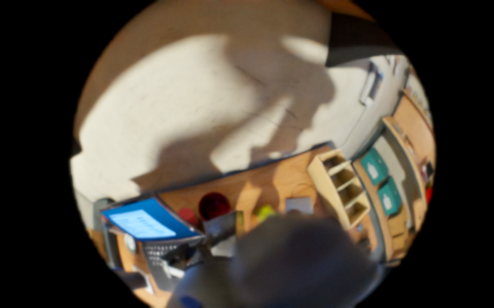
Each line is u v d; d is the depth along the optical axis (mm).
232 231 140
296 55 165
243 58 154
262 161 440
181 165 307
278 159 470
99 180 147
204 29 89
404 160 523
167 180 335
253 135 318
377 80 187
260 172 418
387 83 257
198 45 109
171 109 178
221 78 173
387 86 280
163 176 312
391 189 573
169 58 104
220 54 136
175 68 123
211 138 275
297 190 374
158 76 117
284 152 443
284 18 93
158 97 146
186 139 248
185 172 338
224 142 301
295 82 221
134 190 300
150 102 143
